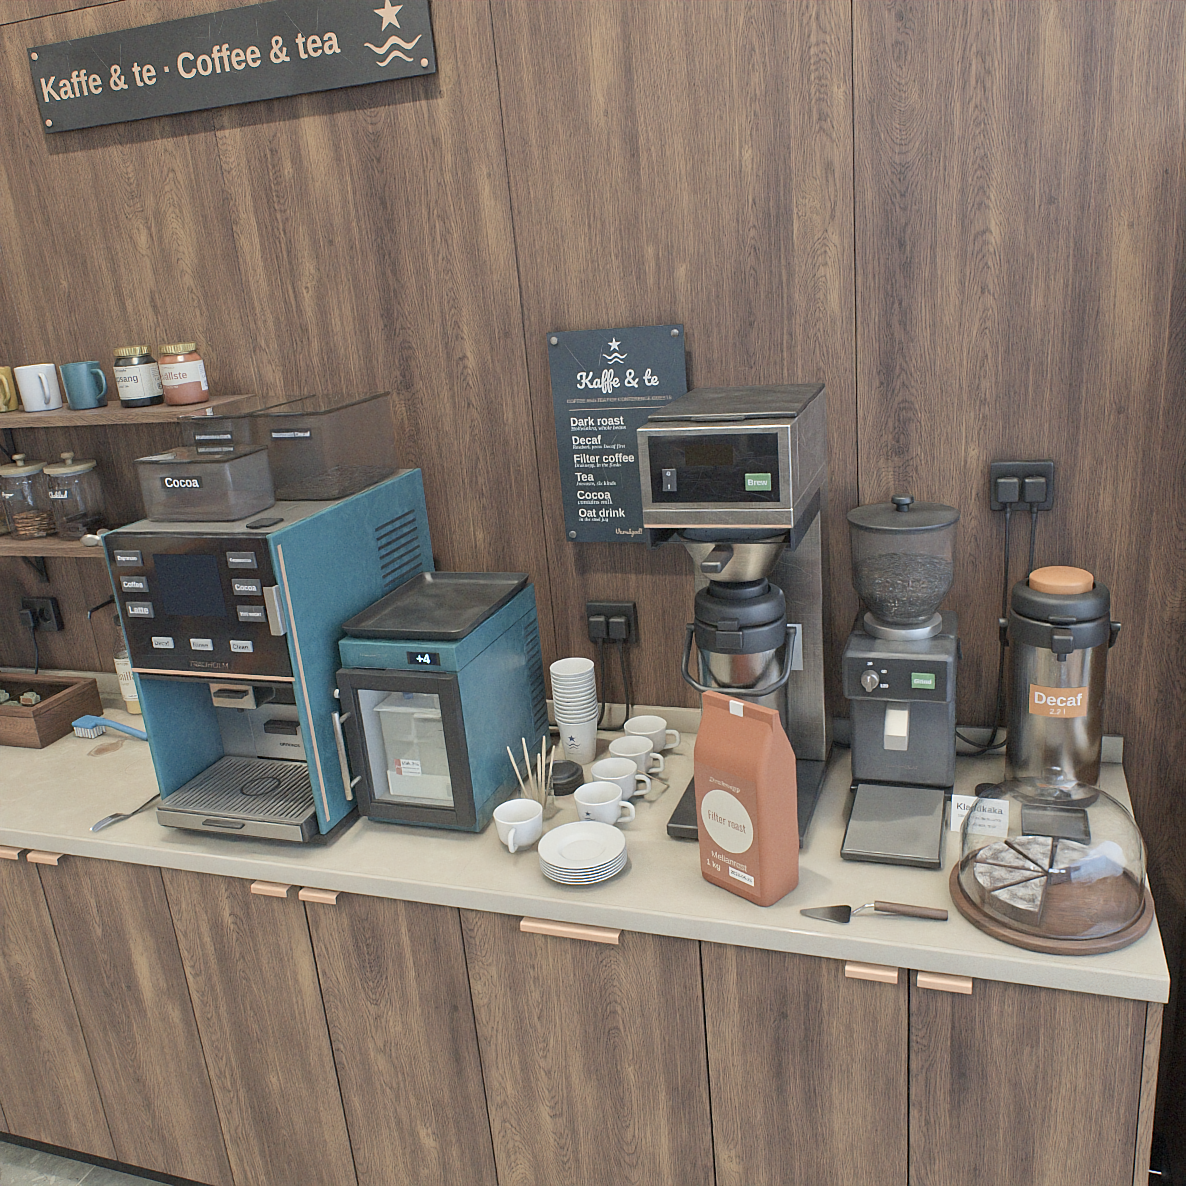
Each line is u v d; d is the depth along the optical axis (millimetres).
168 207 2225
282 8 1992
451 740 1797
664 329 1939
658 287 1944
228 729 2089
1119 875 1575
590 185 1927
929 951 1484
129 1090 2208
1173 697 1872
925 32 1683
